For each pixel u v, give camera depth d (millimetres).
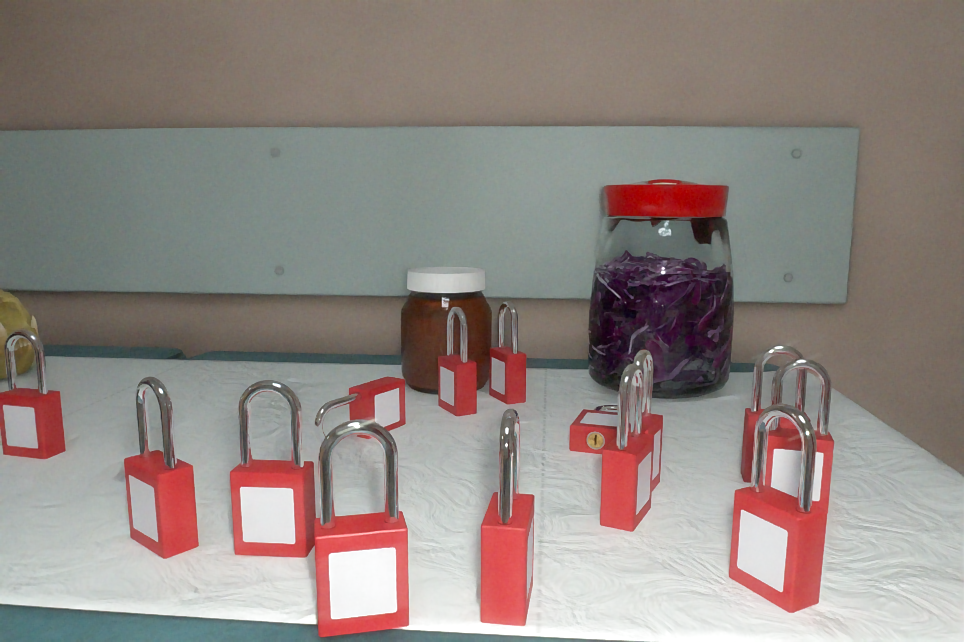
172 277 905
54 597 323
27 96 895
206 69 872
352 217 875
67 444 527
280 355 845
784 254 842
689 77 830
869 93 817
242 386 697
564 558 364
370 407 542
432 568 354
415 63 852
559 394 675
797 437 415
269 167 873
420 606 320
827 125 827
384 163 862
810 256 840
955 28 799
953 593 330
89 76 885
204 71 873
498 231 864
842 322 861
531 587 331
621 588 336
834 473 479
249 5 856
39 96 894
